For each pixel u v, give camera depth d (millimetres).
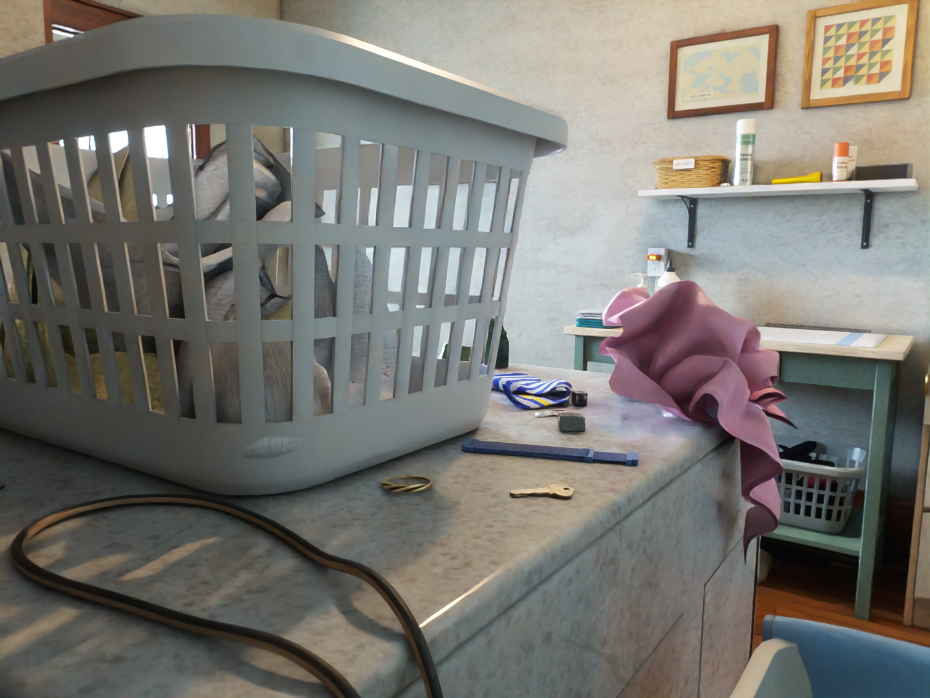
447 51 3495
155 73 369
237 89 364
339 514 414
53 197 454
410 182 706
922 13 2413
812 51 2593
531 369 934
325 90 387
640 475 494
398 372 493
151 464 464
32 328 512
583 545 409
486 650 327
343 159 409
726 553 695
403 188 3739
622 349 718
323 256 669
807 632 490
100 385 634
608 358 2661
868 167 2432
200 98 365
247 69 363
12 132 462
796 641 494
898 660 458
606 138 3086
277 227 390
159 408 641
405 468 503
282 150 4200
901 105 2474
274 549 365
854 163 2517
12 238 497
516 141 551
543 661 378
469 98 456
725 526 683
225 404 426
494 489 460
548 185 3265
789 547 2812
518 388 755
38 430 547
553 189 3253
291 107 377
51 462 509
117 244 425
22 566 331
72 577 331
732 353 644
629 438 590
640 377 644
